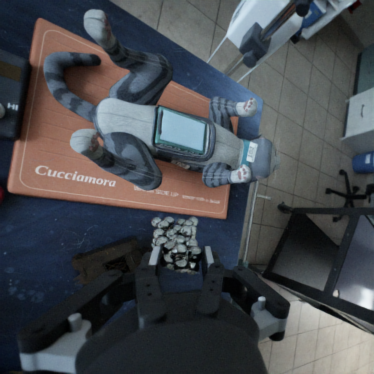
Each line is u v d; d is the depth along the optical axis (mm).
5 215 355
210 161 456
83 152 271
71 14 397
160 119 362
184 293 138
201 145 432
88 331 109
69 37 384
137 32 461
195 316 117
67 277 404
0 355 356
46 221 385
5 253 356
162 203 487
